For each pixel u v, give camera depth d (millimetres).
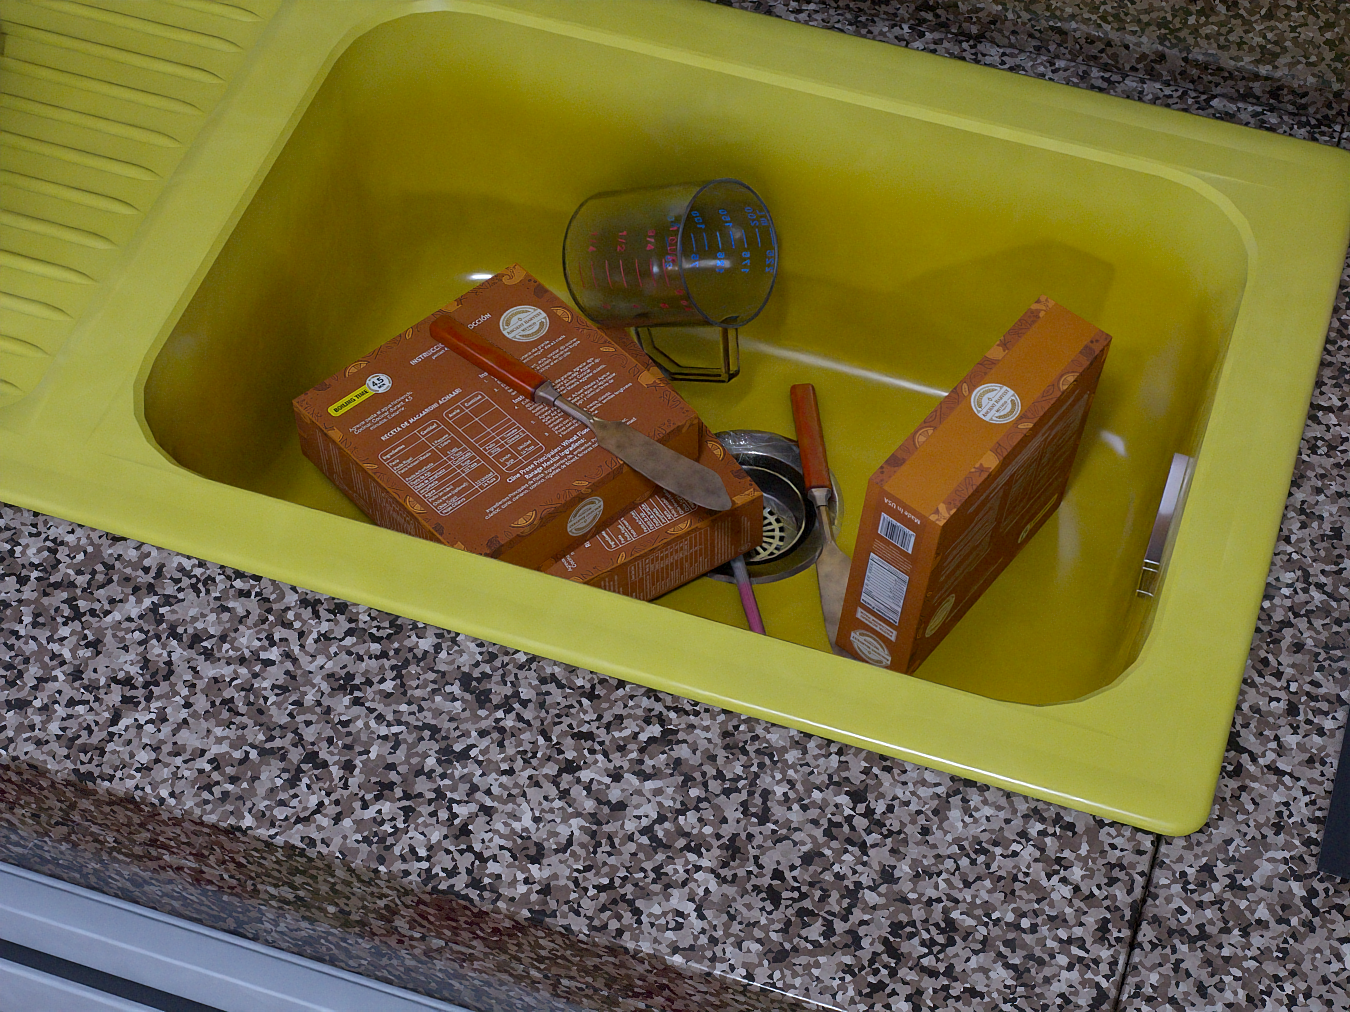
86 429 1030
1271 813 930
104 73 1164
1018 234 1173
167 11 1189
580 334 1178
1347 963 893
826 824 926
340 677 964
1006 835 924
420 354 1172
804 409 1236
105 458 1022
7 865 1018
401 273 1275
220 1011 1017
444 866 915
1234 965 893
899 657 1134
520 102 1215
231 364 1127
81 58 1170
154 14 1188
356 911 944
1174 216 1135
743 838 922
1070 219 1157
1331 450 1032
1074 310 1194
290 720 952
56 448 1024
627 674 961
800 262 1229
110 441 1027
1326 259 1089
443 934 935
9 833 993
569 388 1157
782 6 1190
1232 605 980
